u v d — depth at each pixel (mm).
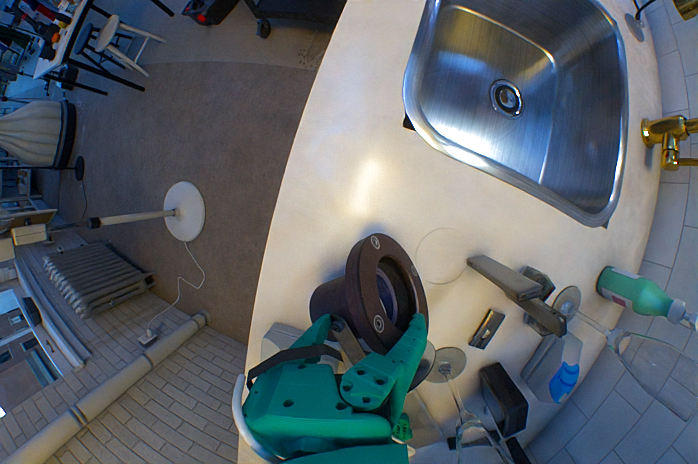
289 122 1104
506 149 358
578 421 200
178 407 733
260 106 1103
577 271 216
